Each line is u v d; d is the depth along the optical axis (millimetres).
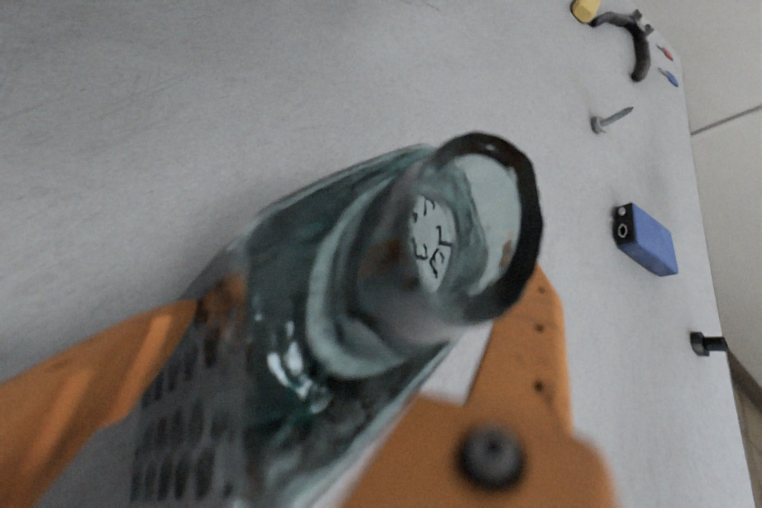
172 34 135
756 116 909
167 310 61
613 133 304
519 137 219
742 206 1060
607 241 222
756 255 1115
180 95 127
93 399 53
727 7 837
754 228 1077
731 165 1016
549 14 357
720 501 185
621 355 185
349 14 186
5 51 113
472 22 255
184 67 132
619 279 212
